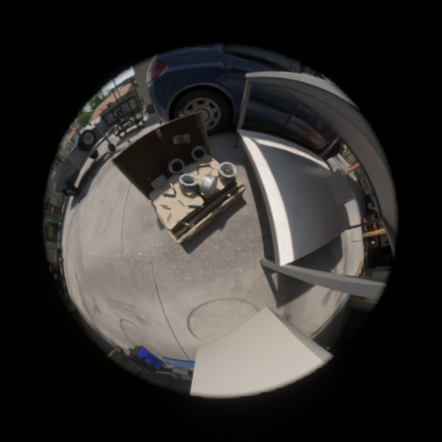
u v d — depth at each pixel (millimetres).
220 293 506
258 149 530
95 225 515
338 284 82
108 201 600
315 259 585
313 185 503
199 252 566
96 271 387
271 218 426
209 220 572
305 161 580
